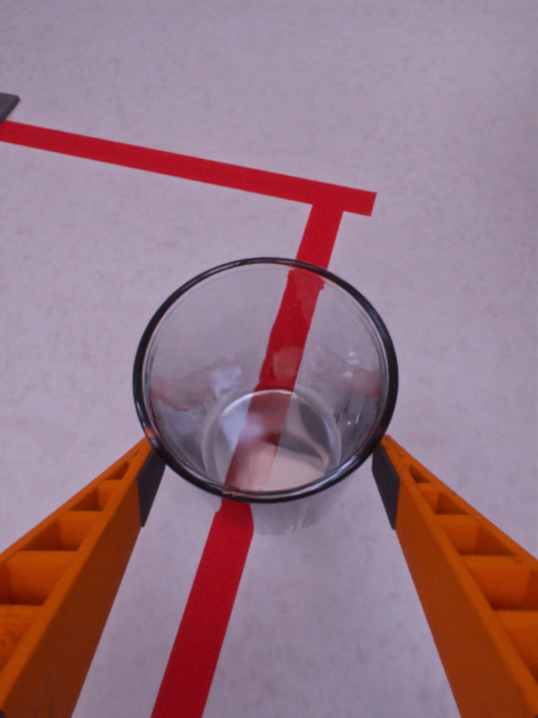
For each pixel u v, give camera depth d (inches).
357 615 8.51
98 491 4.73
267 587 8.75
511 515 9.13
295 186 12.74
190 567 8.93
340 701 7.99
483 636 3.01
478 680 3.07
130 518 4.75
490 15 15.56
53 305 11.44
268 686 8.11
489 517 9.12
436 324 10.89
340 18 15.74
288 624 8.49
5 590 3.62
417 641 8.31
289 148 13.35
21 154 13.60
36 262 11.99
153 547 9.10
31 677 2.77
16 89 14.79
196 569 8.91
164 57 15.20
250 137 13.58
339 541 9.04
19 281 11.77
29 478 9.73
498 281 11.31
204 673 8.21
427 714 7.88
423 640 8.32
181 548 9.08
